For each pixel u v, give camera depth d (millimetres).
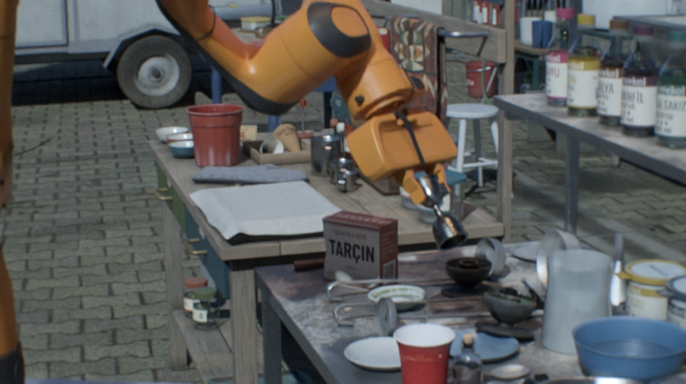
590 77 2034
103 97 9565
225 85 10069
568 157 2350
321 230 2664
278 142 3470
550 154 7153
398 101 1644
